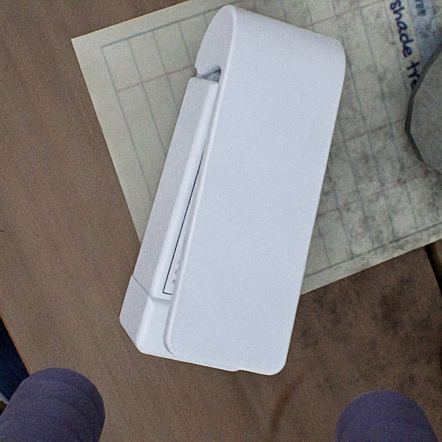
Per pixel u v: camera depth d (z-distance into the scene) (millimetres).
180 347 275
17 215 314
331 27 329
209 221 279
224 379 343
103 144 317
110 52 311
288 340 285
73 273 322
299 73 289
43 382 141
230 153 281
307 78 290
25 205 314
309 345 350
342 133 337
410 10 335
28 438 124
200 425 344
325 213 341
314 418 356
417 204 350
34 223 316
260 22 290
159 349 303
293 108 288
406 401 144
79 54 309
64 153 314
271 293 284
